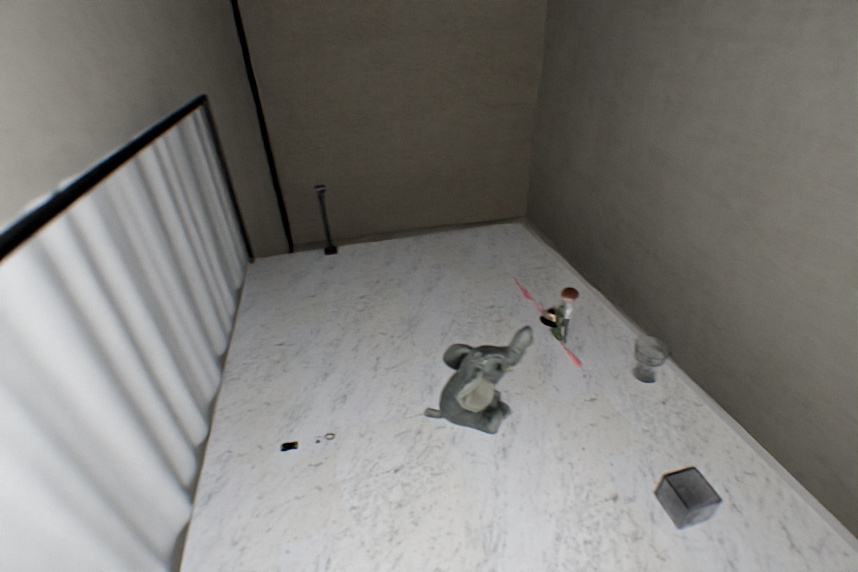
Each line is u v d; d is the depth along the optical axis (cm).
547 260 174.7
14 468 46.6
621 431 102.5
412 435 103.4
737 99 177.9
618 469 93.9
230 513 87.6
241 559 79.8
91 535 56.9
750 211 180.1
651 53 222.4
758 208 176.2
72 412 59.8
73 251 64.7
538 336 133.8
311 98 318.1
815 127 149.0
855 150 137.7
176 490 83.1
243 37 278.2
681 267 224.9
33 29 75.2
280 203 339.0
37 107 74.1
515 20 319.9
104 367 67.4
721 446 97.7
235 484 93.2
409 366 124.0
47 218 55.6
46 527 50.0
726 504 86.0
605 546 80.1
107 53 101.1
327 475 94.8
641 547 79.6
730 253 193.3
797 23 149.0
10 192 65.5
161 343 88.9
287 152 335.5
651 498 87.8
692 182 209.1
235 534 83.9
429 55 320.2
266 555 80.4
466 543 81.5
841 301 149.0
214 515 87.3
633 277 266.5
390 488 91.7
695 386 114.3
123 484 69.1
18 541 45.9
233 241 160.6
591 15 267.5
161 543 77.7
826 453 161.2
